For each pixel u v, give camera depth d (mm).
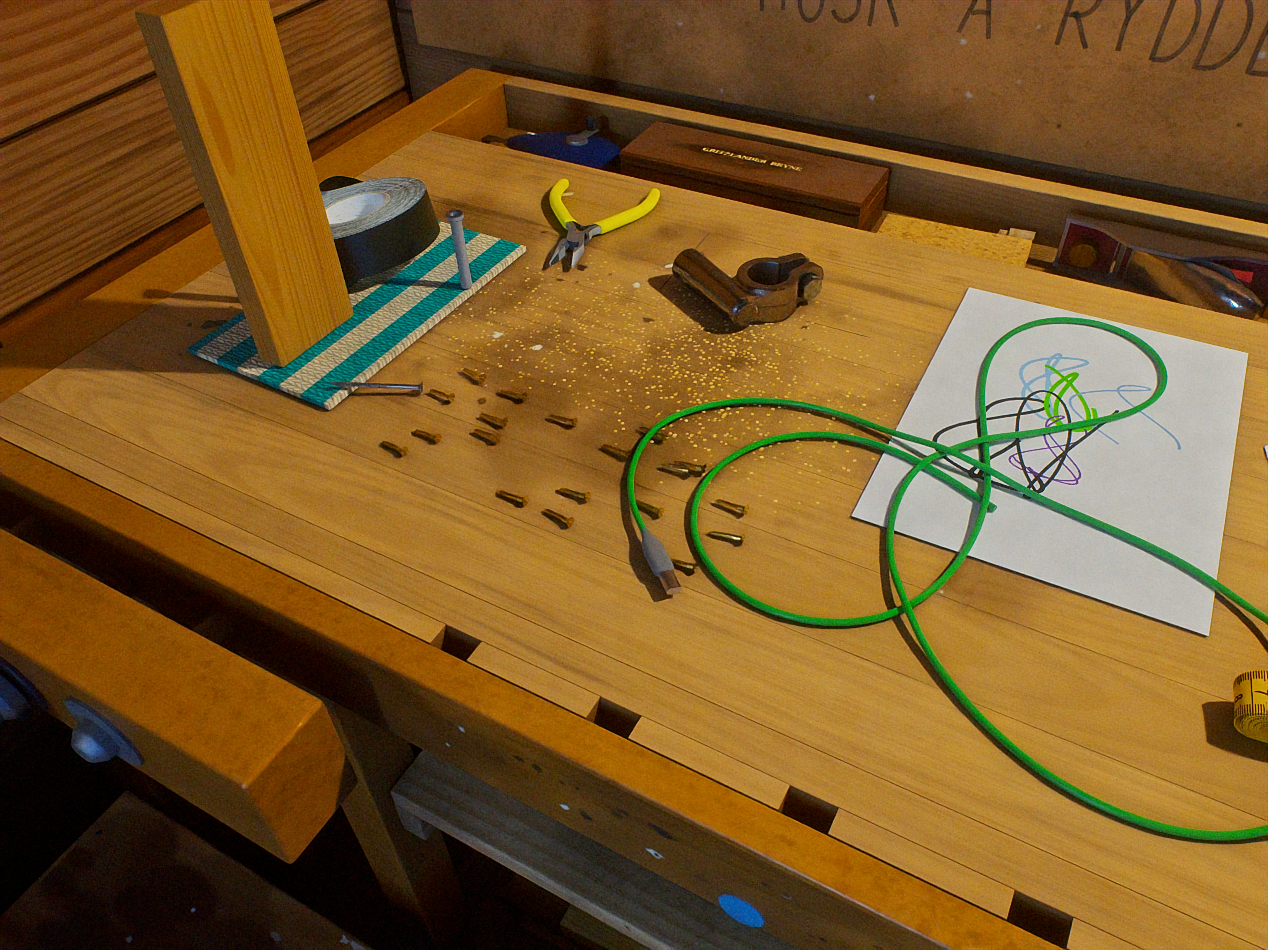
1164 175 781
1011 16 764
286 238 599
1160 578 489
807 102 891
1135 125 769
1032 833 397
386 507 546
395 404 613
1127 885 380
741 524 528
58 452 589
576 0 943
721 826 403
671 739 434
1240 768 415
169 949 758
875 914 377
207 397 624
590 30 955
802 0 836
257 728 444
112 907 783
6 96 747
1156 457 553
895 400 598
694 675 458
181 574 529
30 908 785
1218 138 746
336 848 1246
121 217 863
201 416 610
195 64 507
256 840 478
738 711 443
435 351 652
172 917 776
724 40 893
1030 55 775
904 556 507
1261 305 683
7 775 947
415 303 685
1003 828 399
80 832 1054
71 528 575
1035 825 399
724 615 483
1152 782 411
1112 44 742
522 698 452
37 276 813
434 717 477
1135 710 437
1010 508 528
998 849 392
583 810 455
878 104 860
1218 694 441
